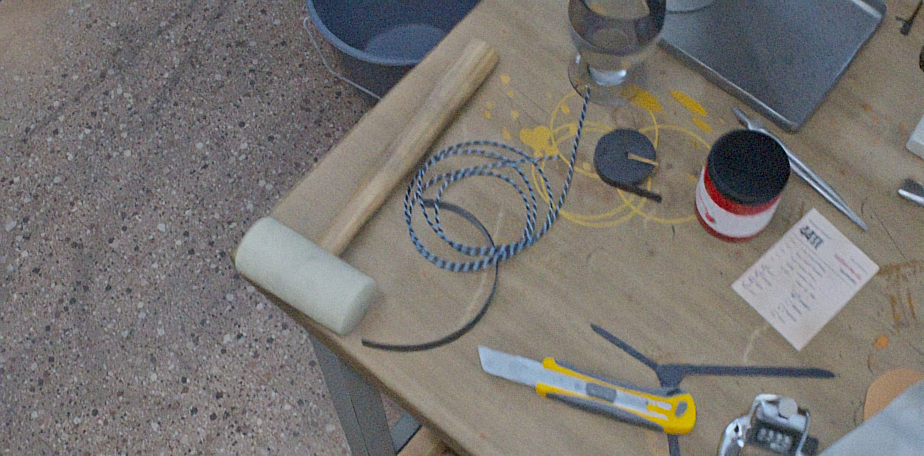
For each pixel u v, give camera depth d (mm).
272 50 2109
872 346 947
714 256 984
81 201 1990
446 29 2100
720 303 966
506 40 1078
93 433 1817
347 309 920
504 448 919
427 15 2095
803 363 942
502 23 1086
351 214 972
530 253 989
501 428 926
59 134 2047
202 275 1928
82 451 1805
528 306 969
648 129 1036
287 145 2026
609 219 1000
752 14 1084
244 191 1991
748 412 927
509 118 1044
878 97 1047
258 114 2054
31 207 1988
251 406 1832
